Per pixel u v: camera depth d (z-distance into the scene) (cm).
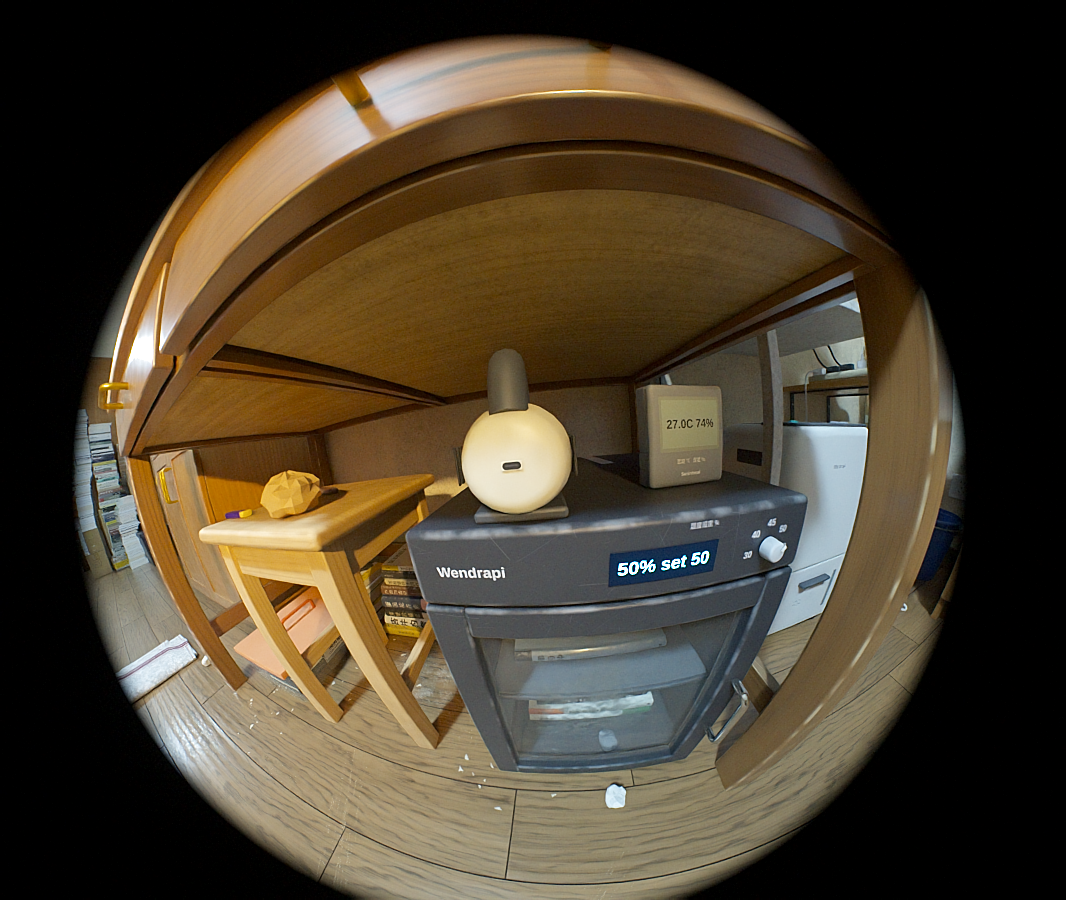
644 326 23.5
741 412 57.6
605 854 10.1
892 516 5.8
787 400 53.7
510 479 12.3
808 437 23.9
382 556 82.8
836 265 5.5
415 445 71.6
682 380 58.5
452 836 13.4
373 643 22.6
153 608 37.3
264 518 21.2
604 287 15.8
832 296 7.9
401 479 40.0
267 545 16.6
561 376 49.8
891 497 5.9
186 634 34.7
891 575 5.4
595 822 14.5
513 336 25.7
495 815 16.7
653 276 13.6
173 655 23.6
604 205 7.6
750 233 6.9
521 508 12.9
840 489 24.2
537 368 41.6
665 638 24.6
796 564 28.4
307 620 43.6
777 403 22.7
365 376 36.1
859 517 8.4
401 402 54.8
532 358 35.2
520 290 16.1
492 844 12.7
